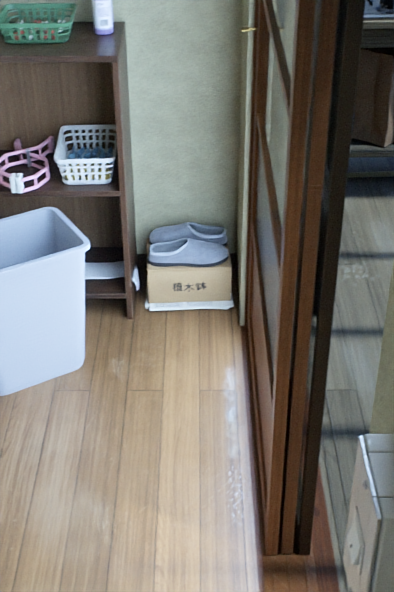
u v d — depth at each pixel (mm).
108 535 2111
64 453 2340
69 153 2774
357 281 3004
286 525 1997
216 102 2747
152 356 2678
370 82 3330
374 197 3500
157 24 2614
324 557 2050
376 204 3452
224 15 2598
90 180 2603
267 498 1996
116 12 2596
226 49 2654
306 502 1953
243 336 2755
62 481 2257
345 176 1508
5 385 2513
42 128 2780
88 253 2984
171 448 2350
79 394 2536
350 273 3046
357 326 2791
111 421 2440
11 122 2770
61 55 2359
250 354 2641
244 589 1980
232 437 2382
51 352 2538
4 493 2226
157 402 2503
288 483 1923
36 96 2721
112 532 2118
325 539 2093
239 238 2822
